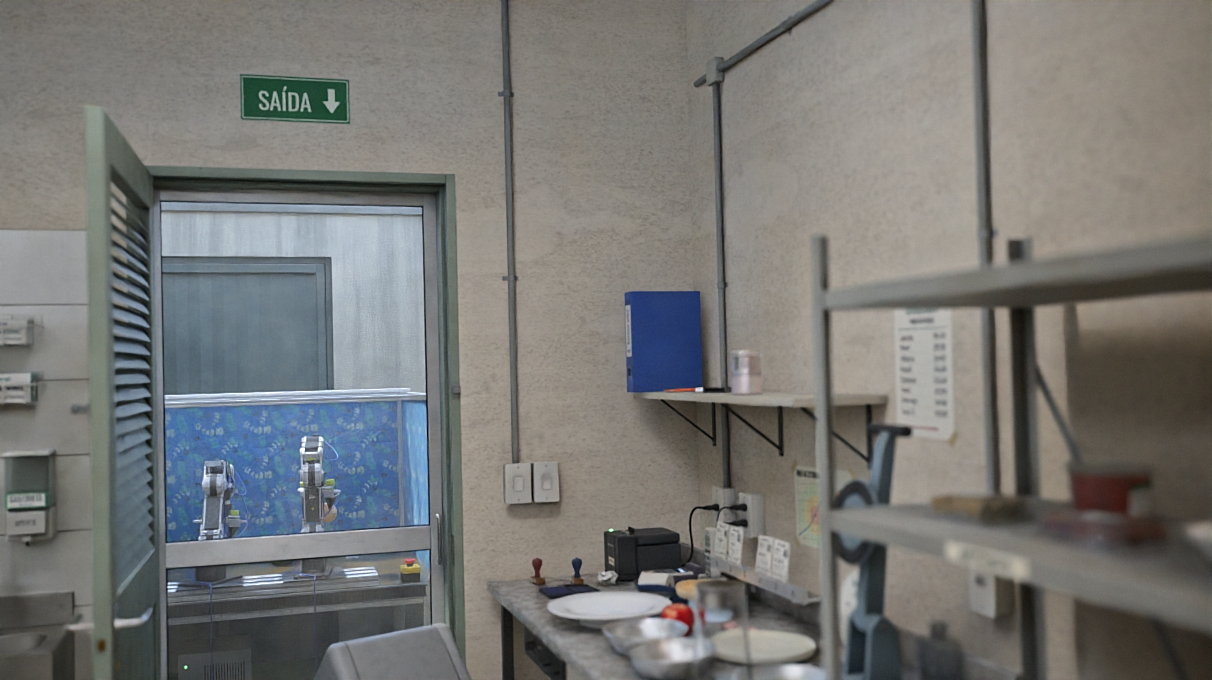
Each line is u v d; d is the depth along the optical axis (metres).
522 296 3.407
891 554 2.493
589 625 2.697
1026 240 1.932
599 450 3.466
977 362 2.186
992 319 2.130
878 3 2.504
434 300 3.455
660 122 3.555
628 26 3.532
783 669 2.155
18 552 2.978
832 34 2.702
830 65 2.713
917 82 2.364
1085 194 1.898
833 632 1.820
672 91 3.570
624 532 3.331
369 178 3.278
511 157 3.389
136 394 2.756
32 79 3.026
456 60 3.367
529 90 3.431
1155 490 1.764
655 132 3.549
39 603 2.975
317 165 3.239
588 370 3.463
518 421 3.393
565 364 3.442
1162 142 1.738
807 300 2.845
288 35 3.225
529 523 3.395
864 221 2.576
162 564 3.206
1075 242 1.922
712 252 3.422
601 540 3.461
